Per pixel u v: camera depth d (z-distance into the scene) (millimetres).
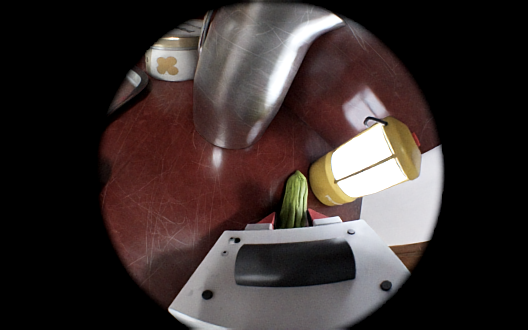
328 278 56
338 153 196
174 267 113
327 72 202
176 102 183
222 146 186
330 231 100
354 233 89
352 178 169
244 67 93
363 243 77
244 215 170
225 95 115
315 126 296
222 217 158
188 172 159
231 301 52
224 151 191
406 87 142
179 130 171
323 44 168
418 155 106
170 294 98
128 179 120
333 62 183
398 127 114
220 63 92
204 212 151
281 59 93
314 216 144
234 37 74
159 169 143
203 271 73
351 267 55
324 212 229
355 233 90
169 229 127
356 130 252
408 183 278
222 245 100
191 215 143
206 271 73
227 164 186
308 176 243
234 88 109
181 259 120
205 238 141
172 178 147
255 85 109
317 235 98
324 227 107
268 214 185
